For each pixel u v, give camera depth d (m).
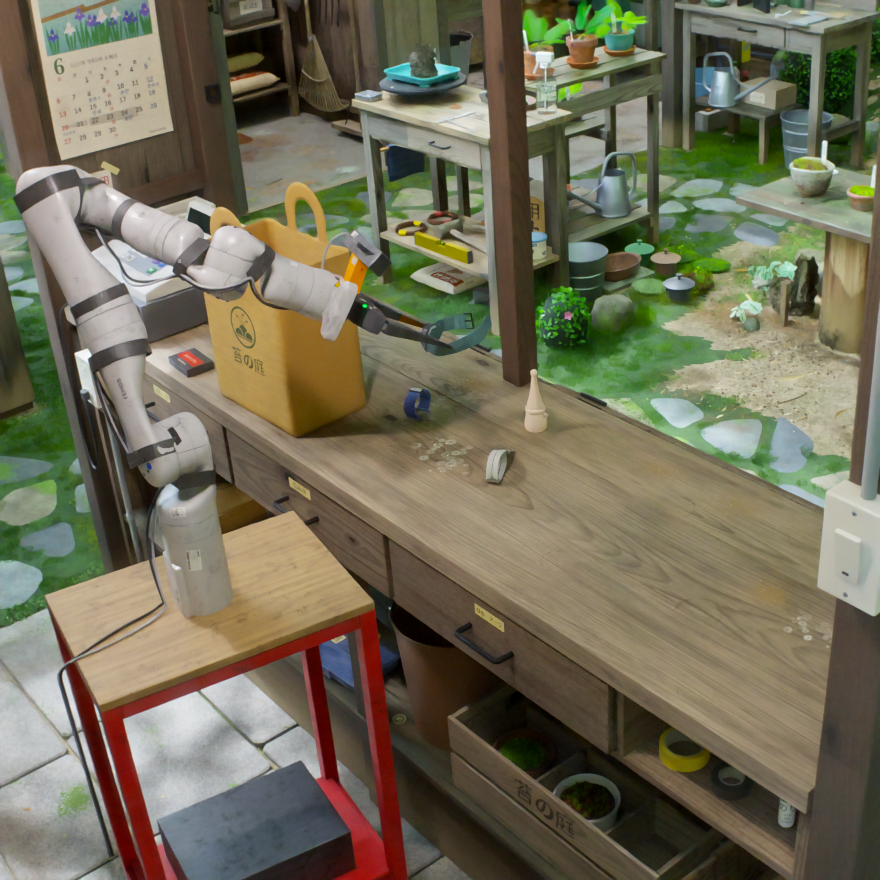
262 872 2.294
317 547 2.242
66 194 1.917
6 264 5.692
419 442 2.393
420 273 5.143
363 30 6.750
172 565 2.055
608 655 1.836
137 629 2.064
